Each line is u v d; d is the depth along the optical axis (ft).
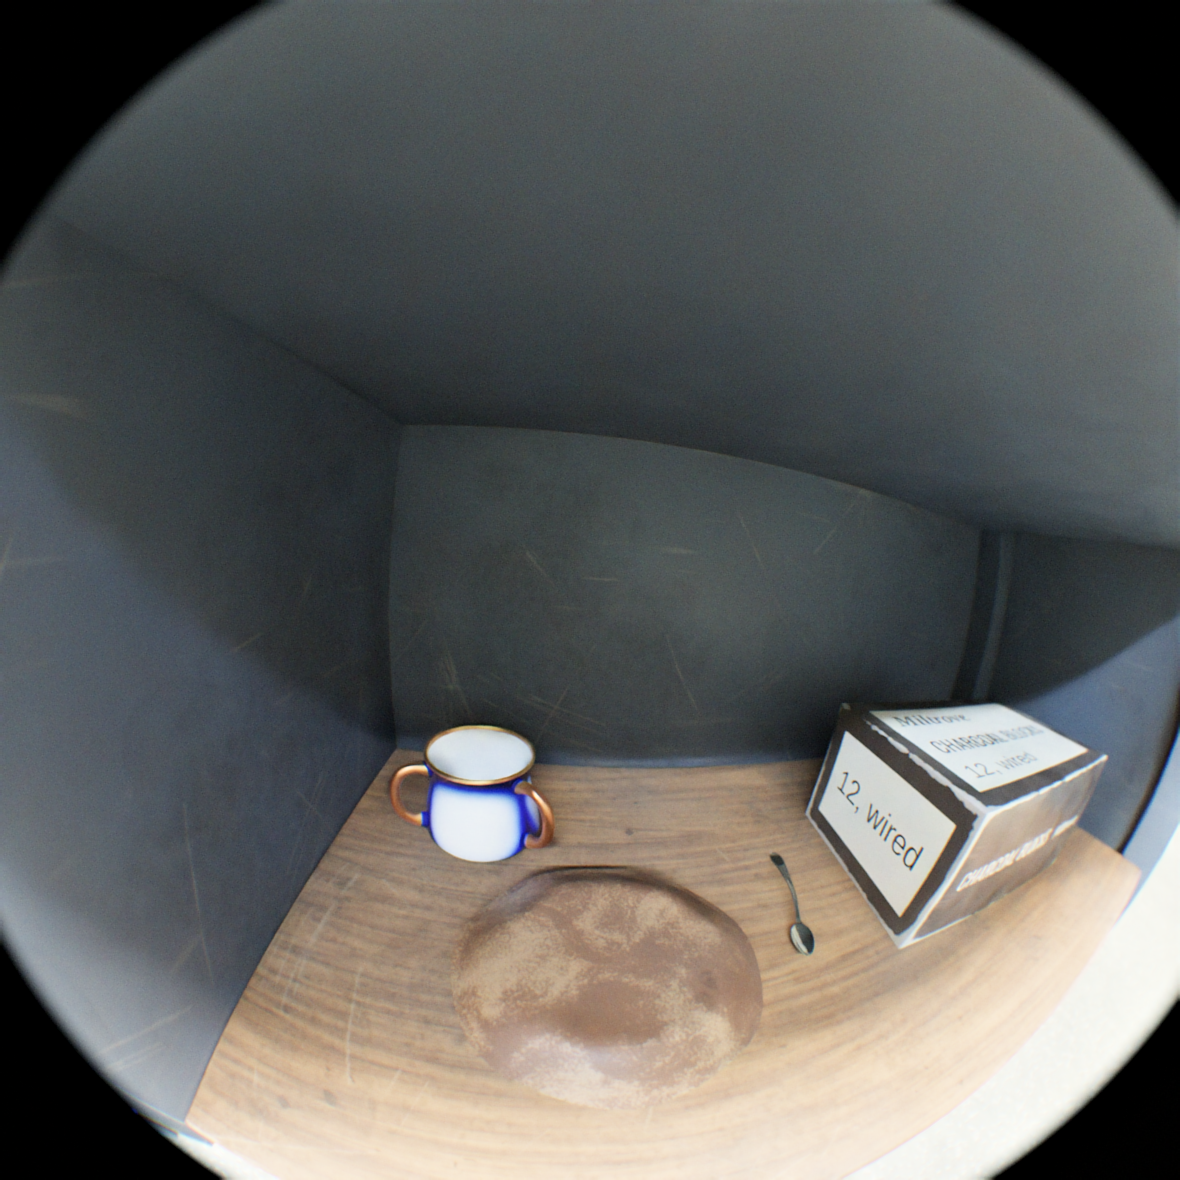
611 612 1.534
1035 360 0.290
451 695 1.521
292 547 0.776
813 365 0.611
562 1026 0.420
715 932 0.667
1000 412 0.490
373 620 1.298
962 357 0.394
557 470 1.425
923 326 0.370
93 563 0.226
